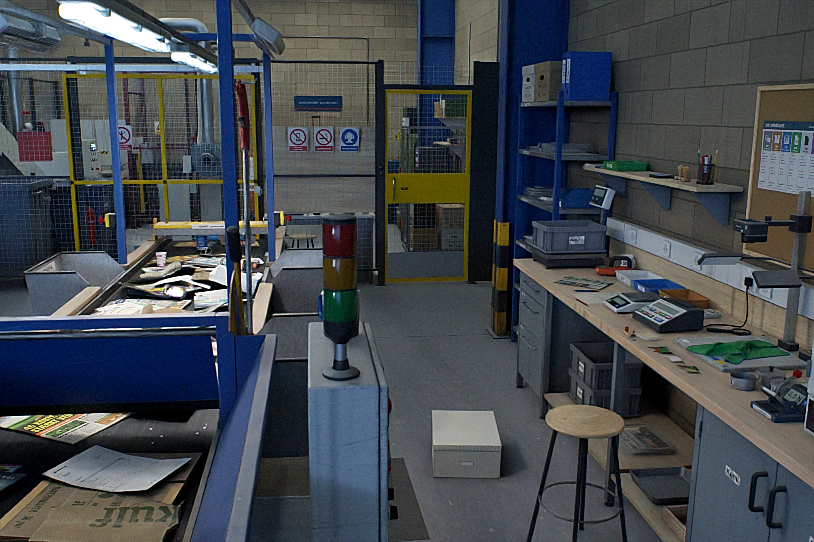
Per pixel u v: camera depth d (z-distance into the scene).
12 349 2.045
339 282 1.295
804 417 2.361
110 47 4.111
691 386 2.677
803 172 3.063
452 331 6.546
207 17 13.147
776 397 2.373
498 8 8.064
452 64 10.737
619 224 4.865
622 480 3.515
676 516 3.171
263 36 2.919
